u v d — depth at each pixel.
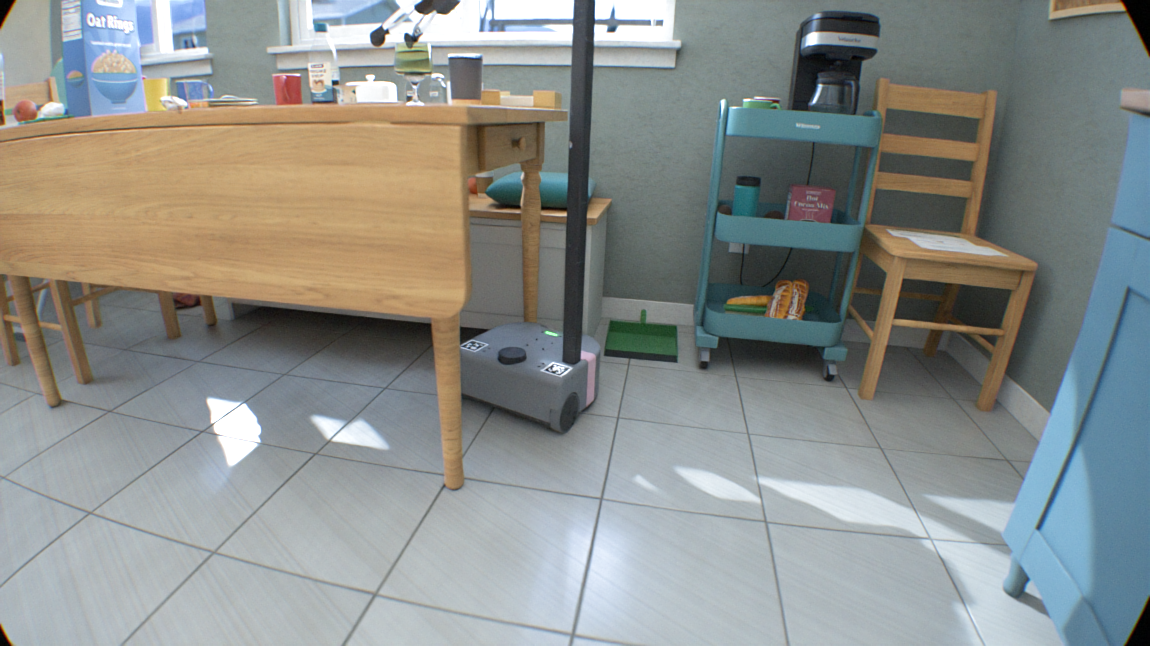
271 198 0.879
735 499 1.142
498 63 1.886
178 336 1.827
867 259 1.891
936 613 0.852
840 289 1.945
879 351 1.511
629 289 2.096
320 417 1.390
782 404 1.532
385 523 1.041
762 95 1.775
